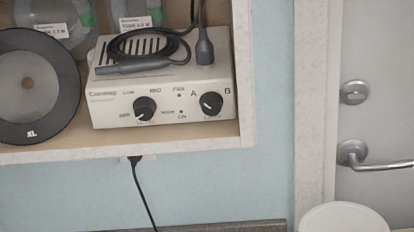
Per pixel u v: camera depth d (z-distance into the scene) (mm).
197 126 882
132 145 861
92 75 873
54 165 1292
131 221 1385
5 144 884
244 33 766
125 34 951
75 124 909
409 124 1426
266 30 1123
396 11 1266
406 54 1322
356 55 1322
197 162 1292
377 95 1380
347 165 1482
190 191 1337
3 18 1096
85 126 903
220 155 1283
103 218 1378
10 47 858
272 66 1165
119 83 851
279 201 1356
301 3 1076
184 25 1108
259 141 1264
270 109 1220
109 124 878
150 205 1358
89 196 1342
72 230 1398
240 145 864
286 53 1150
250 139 858
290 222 1392
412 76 1353
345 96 1371
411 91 1375
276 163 1296
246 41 772
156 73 864
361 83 1354
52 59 869
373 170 1417
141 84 845
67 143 874
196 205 1360
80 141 876
